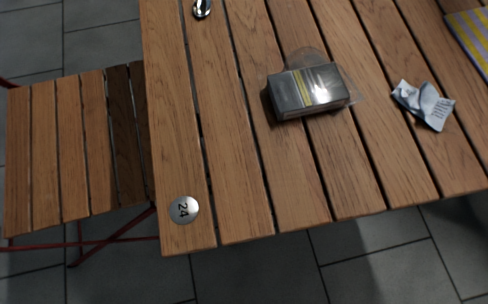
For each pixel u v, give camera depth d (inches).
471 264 39.46
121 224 41.70
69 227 41.56
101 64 52.15
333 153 14.53
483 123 15.10
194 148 14.67
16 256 40.12
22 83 50.74
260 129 15.04
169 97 15.78
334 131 14.97
